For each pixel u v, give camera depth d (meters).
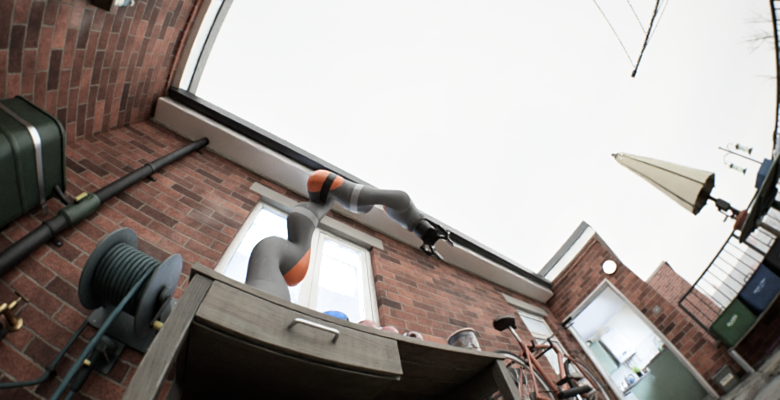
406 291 1.769
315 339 0.501
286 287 0.762
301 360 0.458
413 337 0.729
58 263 0.550
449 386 0.833
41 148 0.514
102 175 0.979
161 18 1.197
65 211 0.623
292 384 0.510
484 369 0.791
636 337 3.383
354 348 0.533
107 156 1.093
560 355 1.433
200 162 1.660
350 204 1.113
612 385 1.894
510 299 2.694
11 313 0.304
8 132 0.376
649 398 2.335
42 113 0.534
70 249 0.620
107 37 0.874
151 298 0.550
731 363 0.859
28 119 0.468
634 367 2.950
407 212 1.040
